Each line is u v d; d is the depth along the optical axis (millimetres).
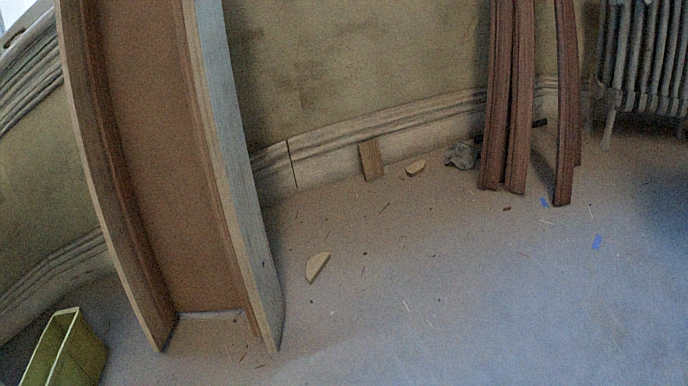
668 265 293
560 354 312
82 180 589
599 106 735
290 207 776
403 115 776
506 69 553
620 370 241
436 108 782
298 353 449
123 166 423
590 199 511
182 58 318
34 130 475
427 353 399
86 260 651
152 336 442
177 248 481
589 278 377
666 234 339
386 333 445
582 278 384
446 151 797
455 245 548
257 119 722
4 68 348
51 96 473
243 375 429
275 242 680
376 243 608
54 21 387
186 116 412
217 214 379
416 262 543
